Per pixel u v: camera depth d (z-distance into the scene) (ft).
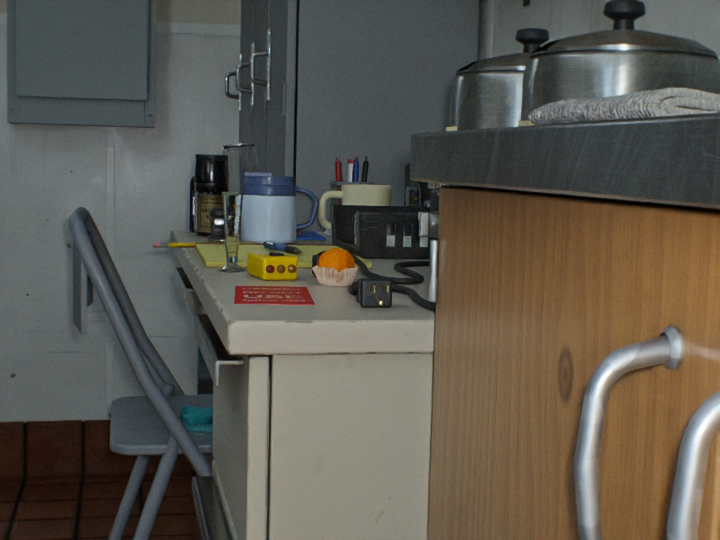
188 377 10.336
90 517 9.013
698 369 1.664
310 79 7.160
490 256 2.605
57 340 10.063
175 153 10.111
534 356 2.325
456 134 2.592
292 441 3.248
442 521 2.982
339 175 6.822
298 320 3.177
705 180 1.484
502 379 2.519
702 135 1.493
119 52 9.543
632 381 1.879
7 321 9.958
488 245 2.620
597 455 1.714
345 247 5.569
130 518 9.001
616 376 1.708
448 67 7.336
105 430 10.199
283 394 3.229
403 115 7.307
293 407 3.239
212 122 10.151
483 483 2.647
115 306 5.258
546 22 6.268
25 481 9.951
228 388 3.817
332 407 3.262
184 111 10.090
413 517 3.347
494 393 2.572
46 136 9.869
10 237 9.892
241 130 9.823
